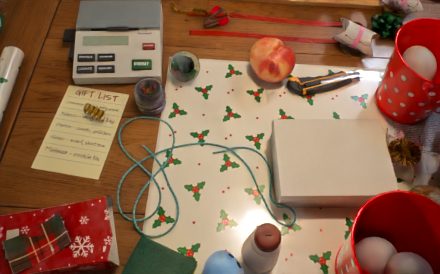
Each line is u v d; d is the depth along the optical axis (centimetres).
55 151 71.5
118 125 74.8
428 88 63.8
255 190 69.0
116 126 74.6
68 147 72.0
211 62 83.6
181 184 69.0
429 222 54.5
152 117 75.6
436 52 74.6
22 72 80.4
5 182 68.1
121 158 71.3
